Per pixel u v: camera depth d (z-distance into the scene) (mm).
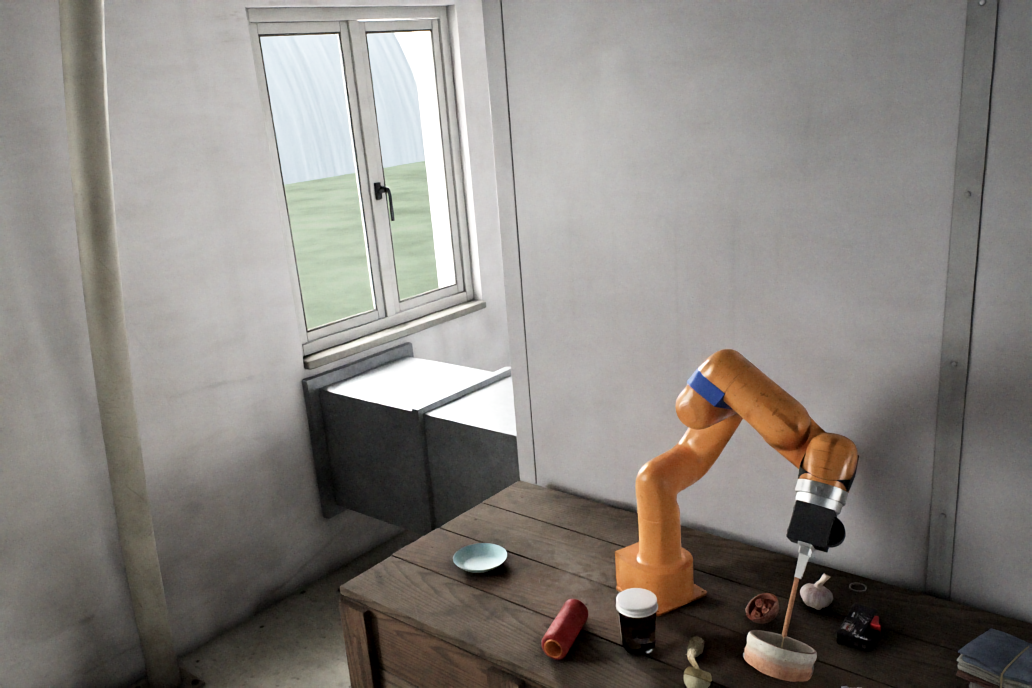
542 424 2409
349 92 3222
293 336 3121
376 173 3348
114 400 2433
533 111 2138
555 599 1879
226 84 2806
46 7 2397
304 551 3299
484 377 3092
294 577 3284
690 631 1742
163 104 2668
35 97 2409
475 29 3555
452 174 3660
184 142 2732
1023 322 1607
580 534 2128
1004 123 1538
